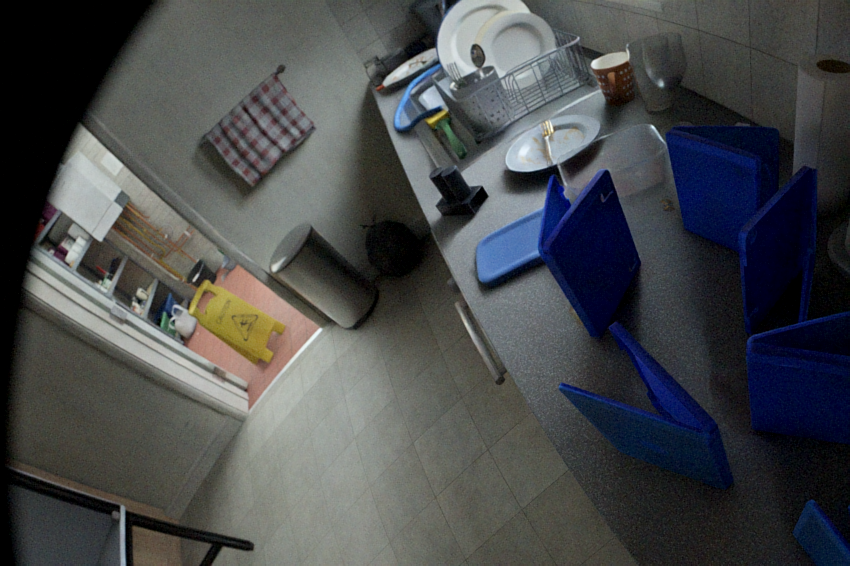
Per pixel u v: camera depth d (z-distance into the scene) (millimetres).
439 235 629
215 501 1400
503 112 700
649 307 550
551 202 416
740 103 677
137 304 1404
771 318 540
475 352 1604
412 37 1058
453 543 1349
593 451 487
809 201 453
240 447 1506
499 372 776
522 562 1330
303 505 1395
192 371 1187
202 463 1400
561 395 511
